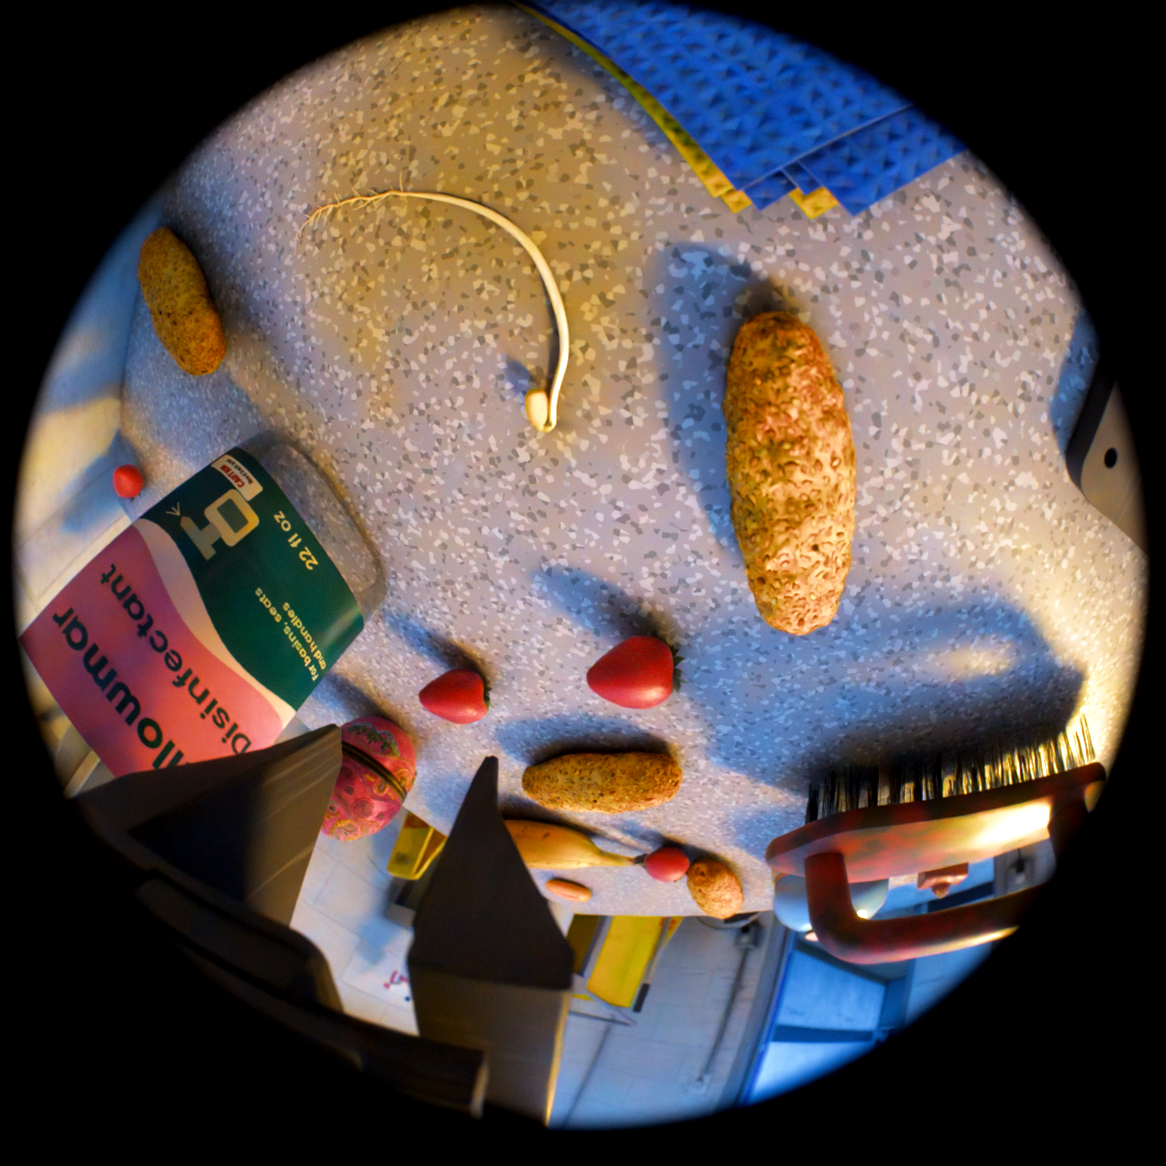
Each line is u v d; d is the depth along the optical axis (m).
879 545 0.125
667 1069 1.220
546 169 0.096
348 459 0.169
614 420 0.132
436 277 0.121
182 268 0.125
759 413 0.097
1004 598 0.117
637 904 0.352
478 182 0.102
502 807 0.297
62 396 0.147
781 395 0.094
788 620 0.124
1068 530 0.096
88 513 0.247
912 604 0.131
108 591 0.098
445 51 0.076
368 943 1.236
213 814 0.069
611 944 1.381
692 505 0.139
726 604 0.154
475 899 0.062
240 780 0.079
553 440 0.141
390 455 0.162
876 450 0.112
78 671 0.082
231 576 0.134
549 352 0.126
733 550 0.143
